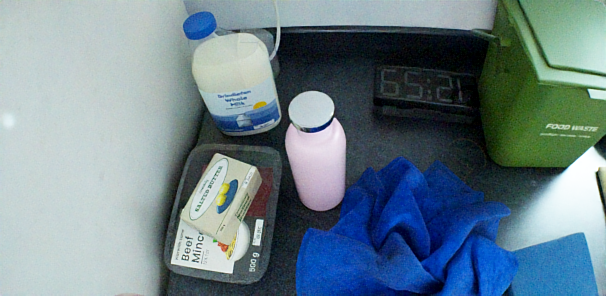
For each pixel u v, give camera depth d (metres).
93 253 0.334
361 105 0.601
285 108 0.612
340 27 0.624
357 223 0.470
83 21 0.314
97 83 0.351
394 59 0.652
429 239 0.428
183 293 0.456
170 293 0.456
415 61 0.646
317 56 0.672
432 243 0.444
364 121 0.583
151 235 0.469
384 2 0.578
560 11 0.374
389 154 0.547
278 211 0.514
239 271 0.418
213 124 0.609
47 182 0.271
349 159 0.549
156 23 0.476
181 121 0.578
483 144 0.538
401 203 0.436
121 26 0.388
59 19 0.275
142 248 0.442
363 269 0.411
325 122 0.356
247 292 0.453
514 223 0.461
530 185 0.489
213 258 0.429
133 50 0.422
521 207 0.472
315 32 0.627
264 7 0.607
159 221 0.496
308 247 0.436
